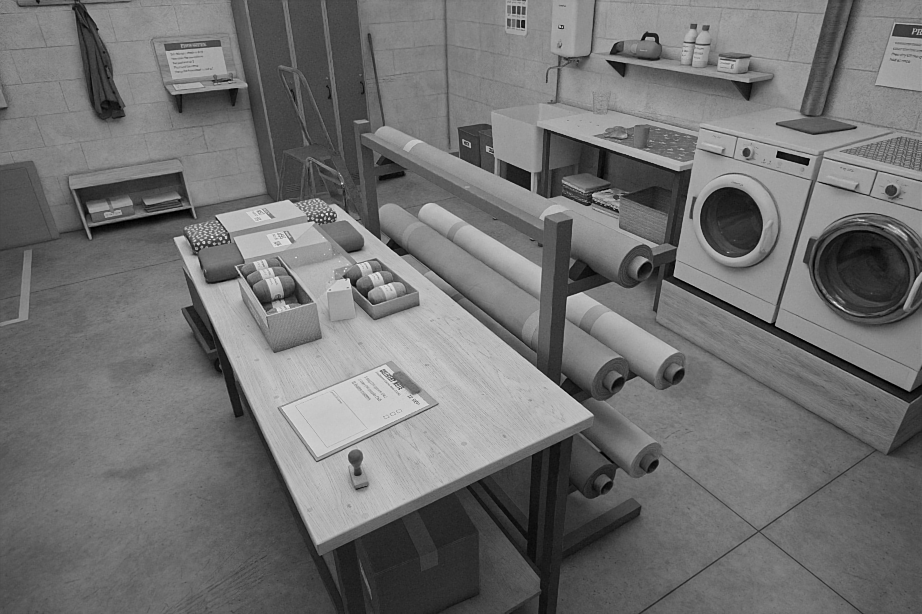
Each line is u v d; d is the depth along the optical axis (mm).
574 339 1713
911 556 2084
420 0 5491
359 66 5004
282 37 4603
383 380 1529
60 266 4250
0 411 2866
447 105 6087
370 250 2231
